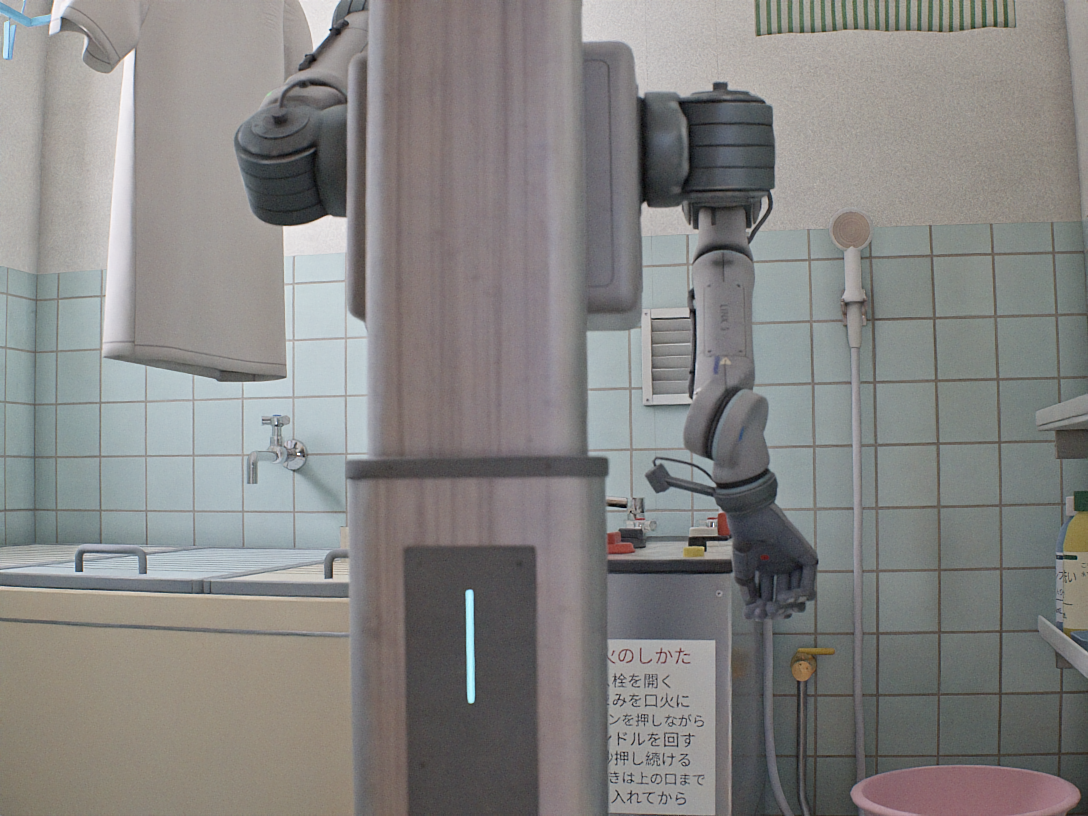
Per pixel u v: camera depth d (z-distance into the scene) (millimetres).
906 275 2135
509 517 1026
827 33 2181
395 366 1055
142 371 2447
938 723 2089
